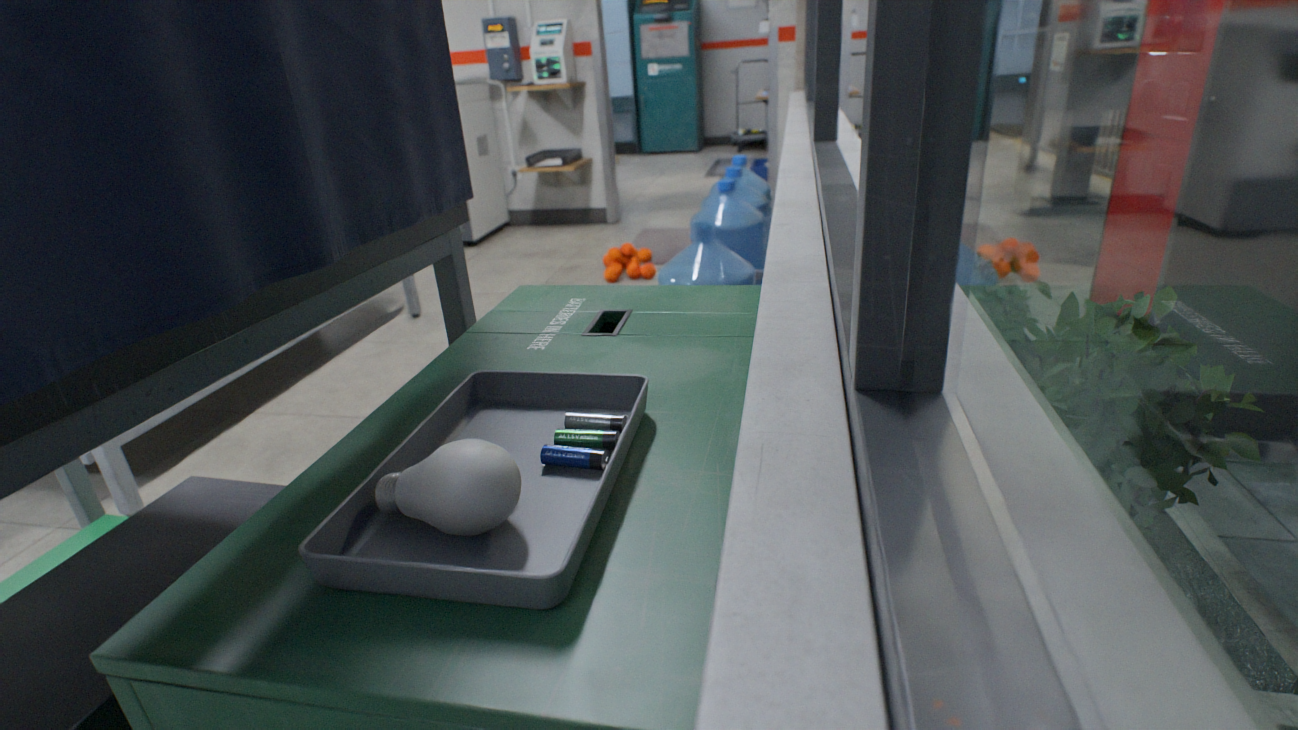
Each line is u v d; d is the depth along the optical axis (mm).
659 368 640
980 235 3626
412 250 798
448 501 390
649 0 6998
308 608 379
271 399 2315
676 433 528
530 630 353
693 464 486
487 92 4175
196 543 871
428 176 782
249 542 437
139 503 1719
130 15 436
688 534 416
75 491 1289
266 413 2219
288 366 2574
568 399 577
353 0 652
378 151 696
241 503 947
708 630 346
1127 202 1657
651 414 558
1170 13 1484
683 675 322
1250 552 1361
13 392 383
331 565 375
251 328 578
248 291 542
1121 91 3791
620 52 7071
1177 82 1470
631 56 7067
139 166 449
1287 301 1524
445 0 4096
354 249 686
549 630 353
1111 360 677
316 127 608
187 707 358
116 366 459
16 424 403
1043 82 5288
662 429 535
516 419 559
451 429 541
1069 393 716
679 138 7300
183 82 479
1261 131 1392
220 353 549
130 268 451
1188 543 811
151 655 354
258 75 538
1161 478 695
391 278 762
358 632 360
